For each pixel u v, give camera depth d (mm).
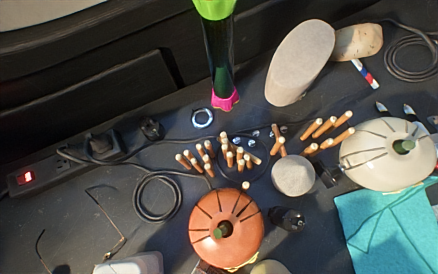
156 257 407
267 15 456
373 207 424
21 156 539
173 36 421
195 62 514
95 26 319
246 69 522
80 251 448
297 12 486
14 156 529
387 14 533
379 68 503
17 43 310
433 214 424
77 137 507
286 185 391
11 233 466
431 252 411
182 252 436
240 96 507
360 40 446
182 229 446
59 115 465
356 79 500
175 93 518
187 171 473
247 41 504
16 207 477
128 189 472
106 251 445
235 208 352
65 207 471
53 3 297
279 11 460
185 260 433
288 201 447
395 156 354
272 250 428
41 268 446
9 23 304
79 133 510
